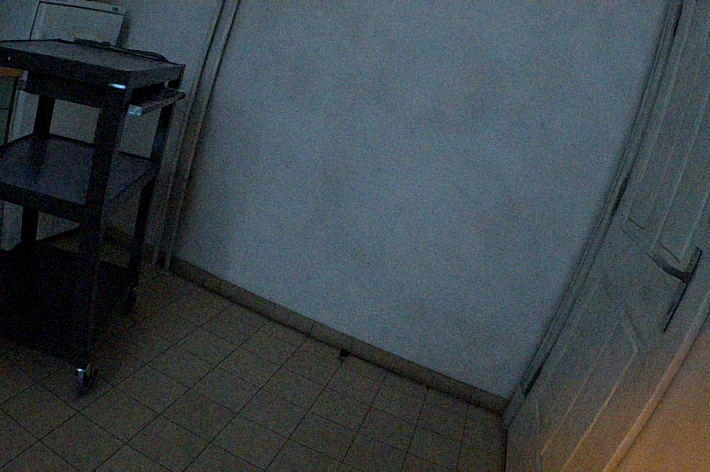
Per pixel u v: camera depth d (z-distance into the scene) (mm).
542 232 2069
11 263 1743
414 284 2273
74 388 1558
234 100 2294
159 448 1474
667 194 1326
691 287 953
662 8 1690
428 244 2215
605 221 1886
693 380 823
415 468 1780
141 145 2487
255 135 2307
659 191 1408
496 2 1891
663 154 1470
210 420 1687
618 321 1420
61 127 2131
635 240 1503
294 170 2297
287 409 1891
